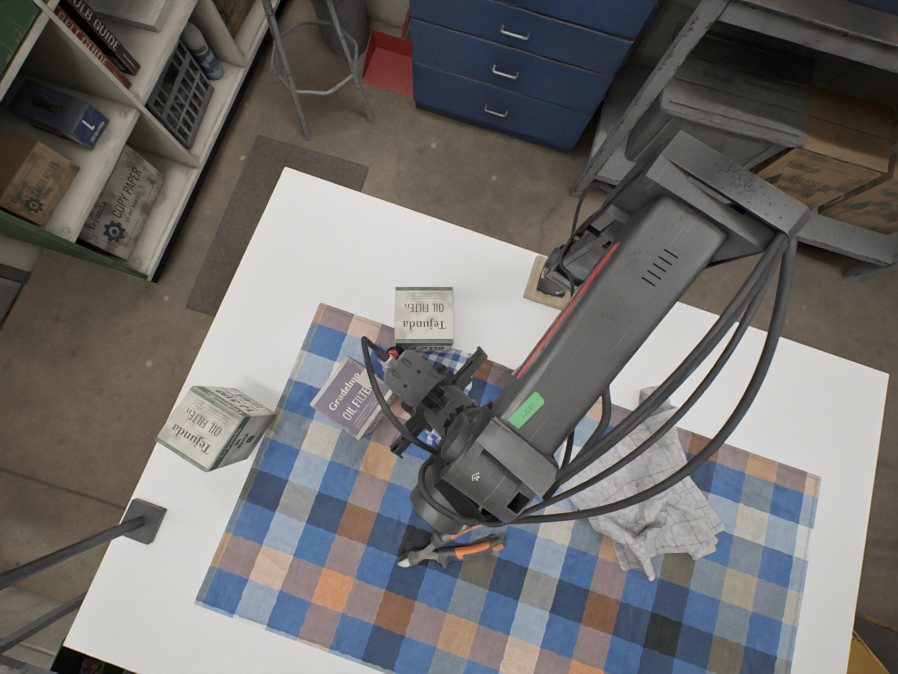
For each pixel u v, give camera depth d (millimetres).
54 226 1134
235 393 591
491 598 584
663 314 218
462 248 676
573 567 595
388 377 338
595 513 242
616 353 224
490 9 1182
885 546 1489
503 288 666
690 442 633
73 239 1138
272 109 1701
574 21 1141
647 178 207
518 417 238
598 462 619
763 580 602
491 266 672
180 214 1494
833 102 1282
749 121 1211
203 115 1547
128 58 1186
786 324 1623
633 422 213
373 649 567
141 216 1443
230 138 1671
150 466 598
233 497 595
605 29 1136
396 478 607
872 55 864
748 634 589
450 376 416
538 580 590
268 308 646
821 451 640
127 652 556
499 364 643
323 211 678
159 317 1532
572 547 600
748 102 1231
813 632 593
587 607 587
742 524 615
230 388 602
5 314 1500
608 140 1329
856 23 832
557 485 229
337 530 592
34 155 1043
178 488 594
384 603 577
